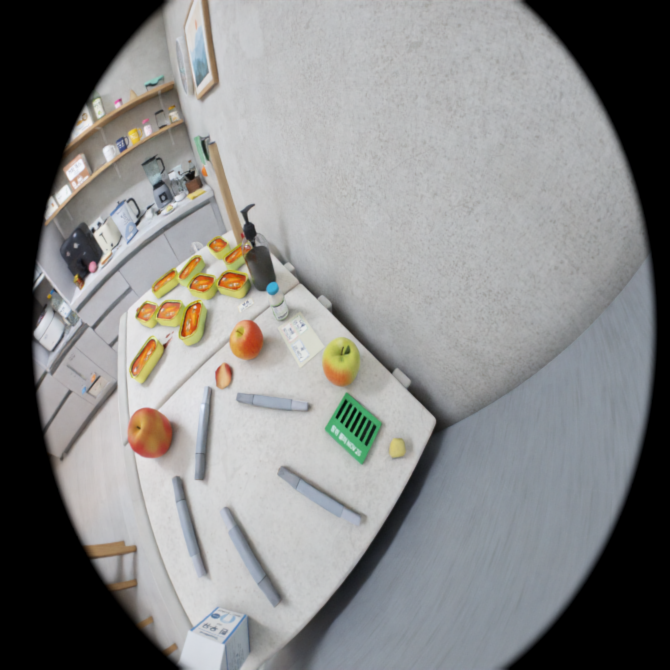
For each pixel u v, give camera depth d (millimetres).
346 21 139
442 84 131
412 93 158
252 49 248
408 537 215
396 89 166
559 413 99
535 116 86
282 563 192
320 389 337
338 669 89
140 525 164
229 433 283
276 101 304
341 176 307
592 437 57
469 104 126
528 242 149
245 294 452
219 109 491
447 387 369
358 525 218
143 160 892
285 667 123
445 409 409
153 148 915
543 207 120
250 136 446
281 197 497
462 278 238
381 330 457
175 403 295
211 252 540
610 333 65
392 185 248
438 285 275
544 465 90
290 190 446
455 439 285
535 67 60
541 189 114
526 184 124
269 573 182
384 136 214
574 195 89
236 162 612
